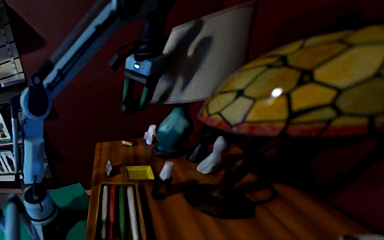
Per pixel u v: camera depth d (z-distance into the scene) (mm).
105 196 434
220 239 298
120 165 584
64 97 1004
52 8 746
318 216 291
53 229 516
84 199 661
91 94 949
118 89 892
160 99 427
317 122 170
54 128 1174
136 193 414
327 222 280
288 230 284
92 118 1044
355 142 284
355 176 283
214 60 335
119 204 405
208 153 519
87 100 978
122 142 712
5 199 1838
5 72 994
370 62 146
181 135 488
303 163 357
